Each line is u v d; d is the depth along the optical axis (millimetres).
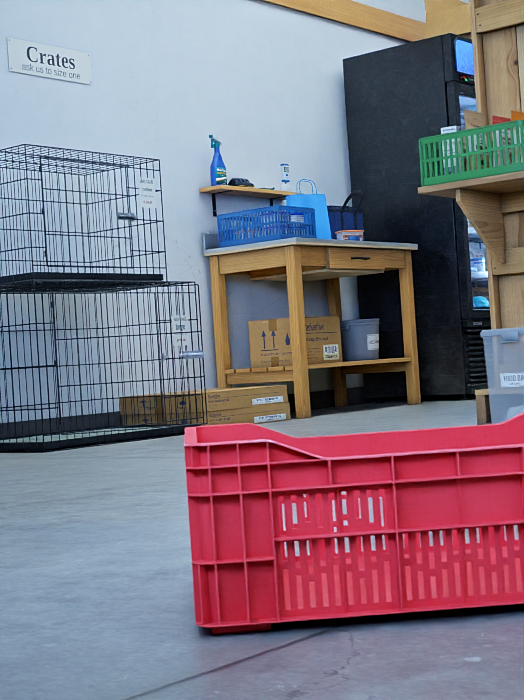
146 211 6270
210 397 5724
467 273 7067
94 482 3428
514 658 1216
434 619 1415
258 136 6982
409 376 7006
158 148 6361
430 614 1443
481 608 1457
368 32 7878
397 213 7331
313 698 1121
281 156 7131
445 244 7138
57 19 5885
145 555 2037
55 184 5820
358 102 7475
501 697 1085
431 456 1417
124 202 6156
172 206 6417
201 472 1405
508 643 1279
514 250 4561
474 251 7812
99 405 5955
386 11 8005
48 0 5849
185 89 6541
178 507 2694
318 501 1782
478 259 7522
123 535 2299
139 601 1640
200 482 1407
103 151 6066
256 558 1399
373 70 7401
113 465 3990
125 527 2413
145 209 6265
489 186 4352
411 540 1416
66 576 1879
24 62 5711
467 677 1158
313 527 1409
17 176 5554
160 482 3301
